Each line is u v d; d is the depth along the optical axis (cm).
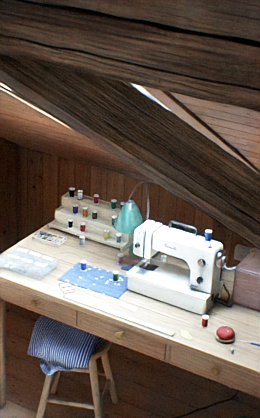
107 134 162.6
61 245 371.7
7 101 314.9
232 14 114.8
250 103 118.5
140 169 173.6
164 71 123.7
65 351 346.5
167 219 455.8
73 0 127.1
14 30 135.0
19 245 369.8
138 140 165.6
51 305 340.5
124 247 370.4
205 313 325.2
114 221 374.8
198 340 310.1
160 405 390.6
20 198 506.3
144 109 166.0
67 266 355.0
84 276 347.8
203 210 182.5
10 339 432.6
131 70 126.4
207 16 116.8
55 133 369.0
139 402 391.8
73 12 127.7
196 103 205.6
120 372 412.0
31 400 389.1
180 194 177.8
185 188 171.4
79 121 160.0
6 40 136.5
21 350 424.3
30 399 389.7
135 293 338.0
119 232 372.4
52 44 132.1
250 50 115.2
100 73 129.3
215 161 174.3
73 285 341.2
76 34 129.1
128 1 122.3
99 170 467.5
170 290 328.0
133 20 123.9
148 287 333.2
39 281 342.7
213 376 310.2
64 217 385.3
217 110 206.4
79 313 334.8
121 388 400.6
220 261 318.0
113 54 126.9
